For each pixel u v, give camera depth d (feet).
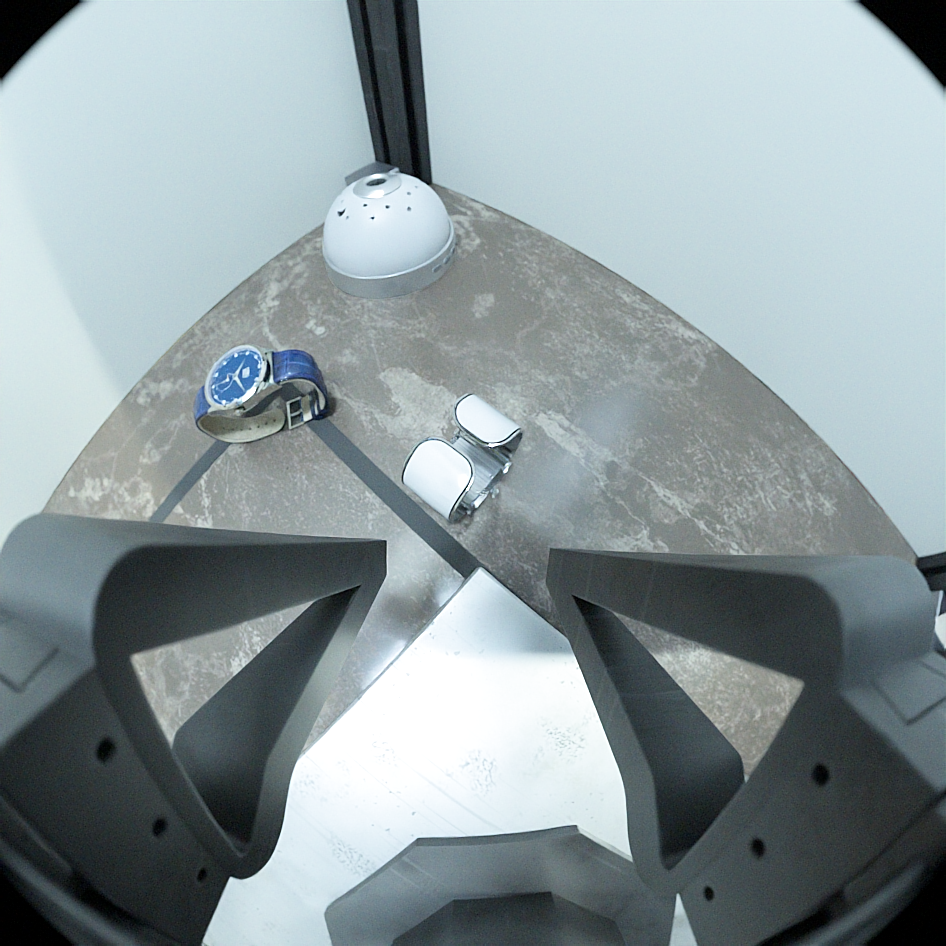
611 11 0.349
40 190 0.320
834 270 0.476
